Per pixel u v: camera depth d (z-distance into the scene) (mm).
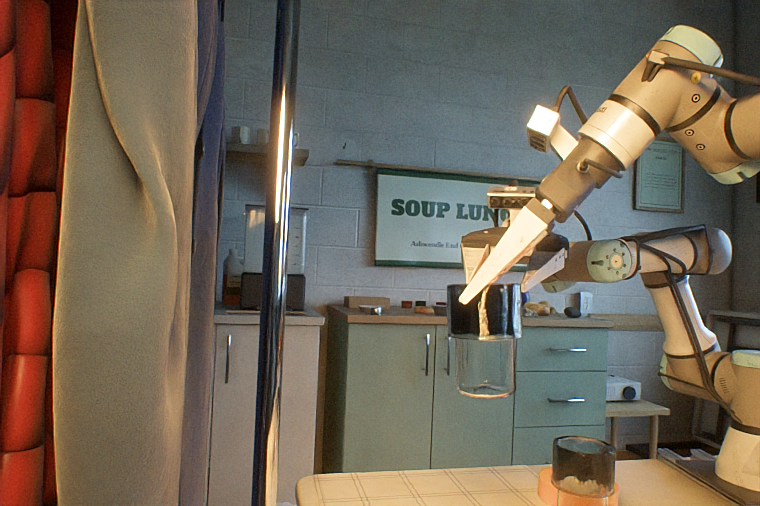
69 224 364
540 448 2395
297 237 2266
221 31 762
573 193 506
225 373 1933
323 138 2781
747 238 3258
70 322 359
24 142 422
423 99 2912
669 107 528
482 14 3005
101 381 364
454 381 2309
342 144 2804
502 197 787
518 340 2383
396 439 2244
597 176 548
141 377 371
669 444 3069
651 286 970
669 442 3105
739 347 2959
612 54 3193
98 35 363
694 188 3305
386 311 2456
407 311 2511
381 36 2866
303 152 2506
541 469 973
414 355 2271
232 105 2680
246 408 1985
